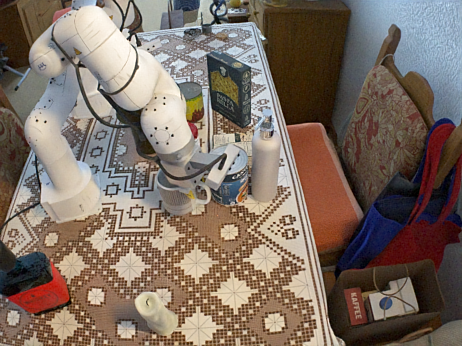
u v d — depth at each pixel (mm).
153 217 780
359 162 1075
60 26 437
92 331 594
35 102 2443
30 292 538
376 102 945
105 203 810
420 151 778
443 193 806
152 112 570
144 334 596
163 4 3639
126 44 495
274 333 595
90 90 988
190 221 771
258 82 1120
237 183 744
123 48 488
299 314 618
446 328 663
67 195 732
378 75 940
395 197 839
